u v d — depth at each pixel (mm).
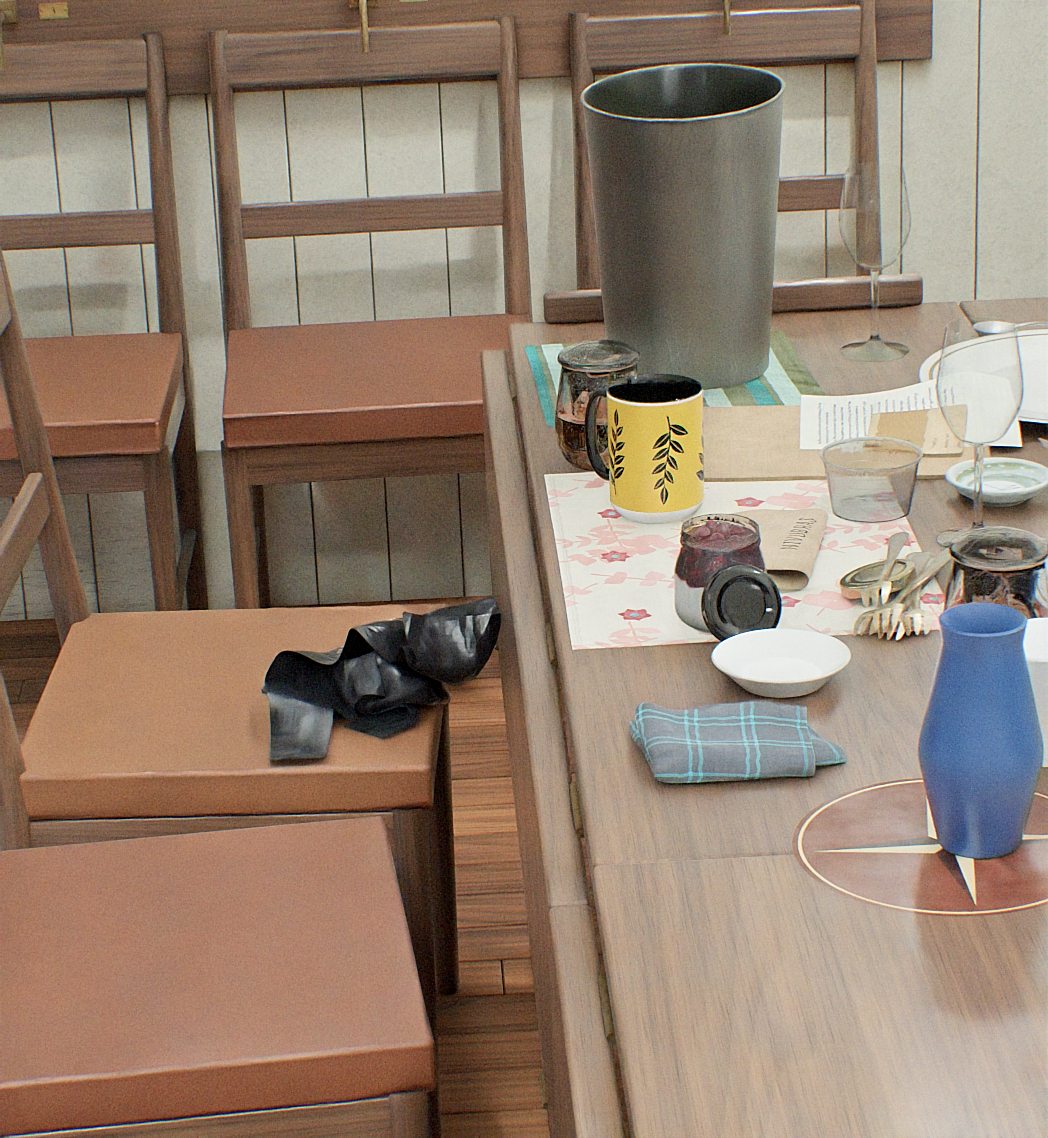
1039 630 2266
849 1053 1866
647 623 2533
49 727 3038
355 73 4260
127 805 2938
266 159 4360
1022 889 2060
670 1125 1797
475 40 4257
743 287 3082
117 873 2726
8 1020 2483
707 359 3100
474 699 4248
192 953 2579
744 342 3113
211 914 2644
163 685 3127
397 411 3980
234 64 4247
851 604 2554
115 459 3996
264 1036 2442
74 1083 2396
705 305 3070
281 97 4329
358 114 4342
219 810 2938
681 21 4259
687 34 4264
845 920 2029
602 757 2288
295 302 4438
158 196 4284
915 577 2555
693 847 2140
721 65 3202
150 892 2689
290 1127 2439
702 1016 1916
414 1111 2442
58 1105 2400
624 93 3182
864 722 2329
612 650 2483
